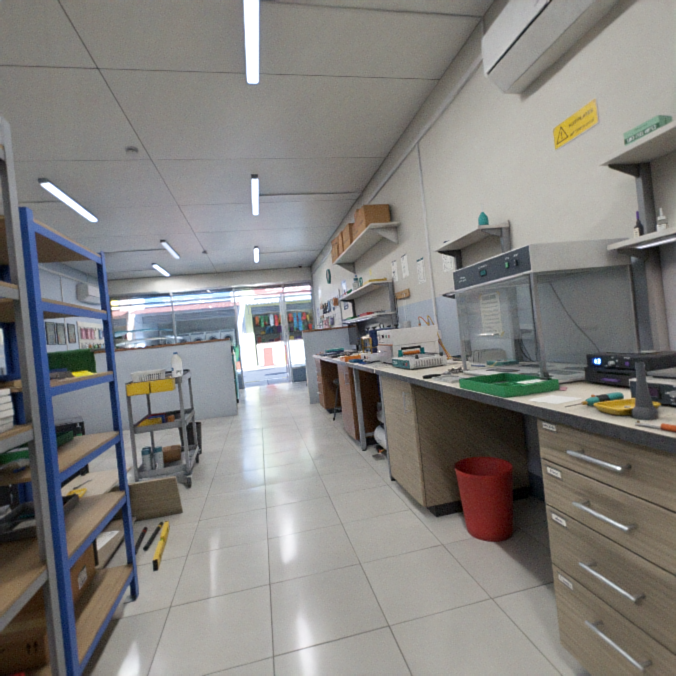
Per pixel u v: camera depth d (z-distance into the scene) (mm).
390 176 3900
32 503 1602
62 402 5477
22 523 1401
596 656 1028
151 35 2155
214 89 2662
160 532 2312
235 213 5218
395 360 2573
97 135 3065
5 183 1107
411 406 2141
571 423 990
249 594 1654
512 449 2238
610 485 940
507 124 2162
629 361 1202
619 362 1237
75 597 1473
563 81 1769
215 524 2341
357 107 3053
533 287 1381
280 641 1378
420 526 2066
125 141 3192
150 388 2851
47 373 1177
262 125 3166
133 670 1319
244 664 1298
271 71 2544
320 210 5466
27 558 1205
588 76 1643
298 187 4548
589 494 996
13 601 933
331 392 5266
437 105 2883
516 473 2239
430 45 2460
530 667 1175
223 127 3136
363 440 3470
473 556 1756
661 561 825
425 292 3409
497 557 1730
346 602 1543
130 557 1731
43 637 1196
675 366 1148
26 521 1416
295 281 9577
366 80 2736
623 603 929
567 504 1074
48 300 1234
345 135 3465
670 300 1411
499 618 1379
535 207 2018
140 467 3140
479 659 1221
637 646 903
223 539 2149
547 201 1935
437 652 1264
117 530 2259
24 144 3083
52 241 1407
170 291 8992
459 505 2175
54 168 3509
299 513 2370
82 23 2032
